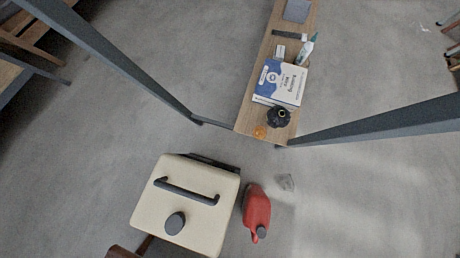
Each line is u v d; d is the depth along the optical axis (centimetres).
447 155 73.2
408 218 63.7
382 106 82.4
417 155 73.1
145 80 31.1
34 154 72.2
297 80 53.7
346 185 68.2
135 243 60.2
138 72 28.7
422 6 112.6
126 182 68.1
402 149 74.1
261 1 112.5
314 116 80.0
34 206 64.4
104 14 106.9
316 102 82.9
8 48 87.4
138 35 99.7
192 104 82.1
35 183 67.6
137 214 38.4
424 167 71.1
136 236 61.0
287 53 69.5
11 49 88.6
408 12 109.9
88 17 105.9
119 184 67.8
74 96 83.5
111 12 107.7
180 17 105.9
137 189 67.2
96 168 70.2
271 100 53.1
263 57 68.6
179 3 111.2
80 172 69.5
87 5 110.4
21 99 82.7
